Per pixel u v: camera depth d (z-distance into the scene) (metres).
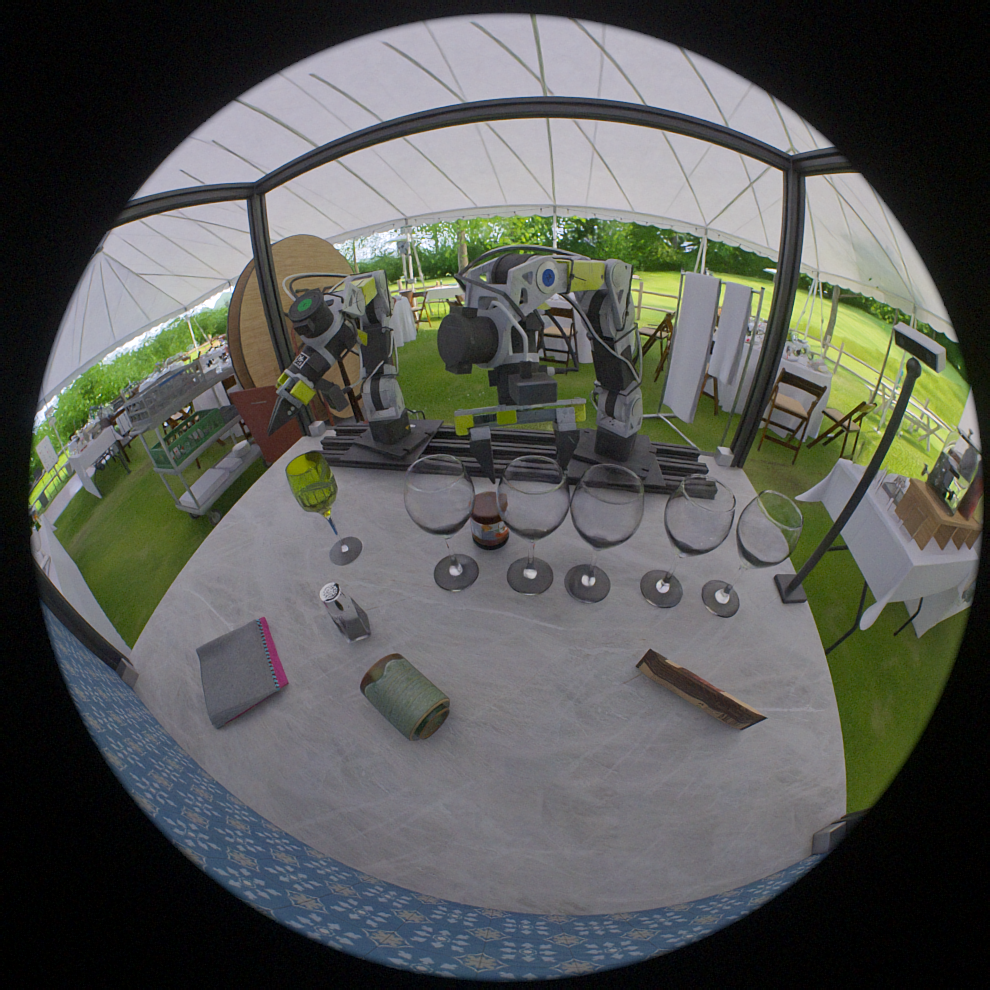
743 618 0.414
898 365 9.586
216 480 1.791
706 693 0.297
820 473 2.109
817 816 0.141
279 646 0.397
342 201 3.852
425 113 0.318
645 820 0.227
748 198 2.709
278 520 0.612
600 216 4.569
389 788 0.267
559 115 0.320
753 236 3.805
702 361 1.976
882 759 0.413
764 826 0.171
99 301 2.114
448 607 0.466
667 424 2.659
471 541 0.566
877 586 0.650
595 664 0.391
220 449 2.690
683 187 3.133
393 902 0.128
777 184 2.020
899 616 0.948
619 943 0.073
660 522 0.586
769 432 2.638
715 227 4.061
